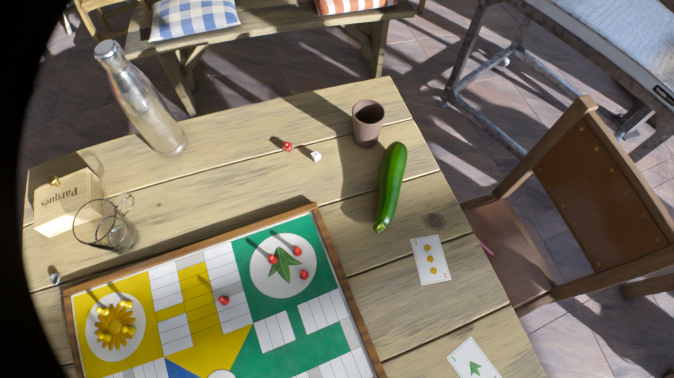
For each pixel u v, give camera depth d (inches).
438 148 64.84
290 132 26.94
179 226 22.12
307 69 71.14
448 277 22.64
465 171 62.94
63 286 18.94
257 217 23.14
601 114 69.78
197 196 23.34
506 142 62.05
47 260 19.49
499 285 22.77
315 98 28.99
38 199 19.49
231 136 26.12
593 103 25.72
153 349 17.94
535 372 20.17
